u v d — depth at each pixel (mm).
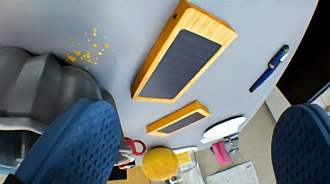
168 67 173
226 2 133
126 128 349
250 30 172
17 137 120
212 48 161
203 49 160
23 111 65
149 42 159
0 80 66
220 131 610
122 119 303
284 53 212
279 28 176
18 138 120
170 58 161
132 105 264
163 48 146
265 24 166
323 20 193
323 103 1114
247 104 422
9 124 55
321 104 1149
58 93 100
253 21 159
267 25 168
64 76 113
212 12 141
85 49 144
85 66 163
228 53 203
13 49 88
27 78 82
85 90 119
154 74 178
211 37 146
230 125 588
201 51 162
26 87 77
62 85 106
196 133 549
